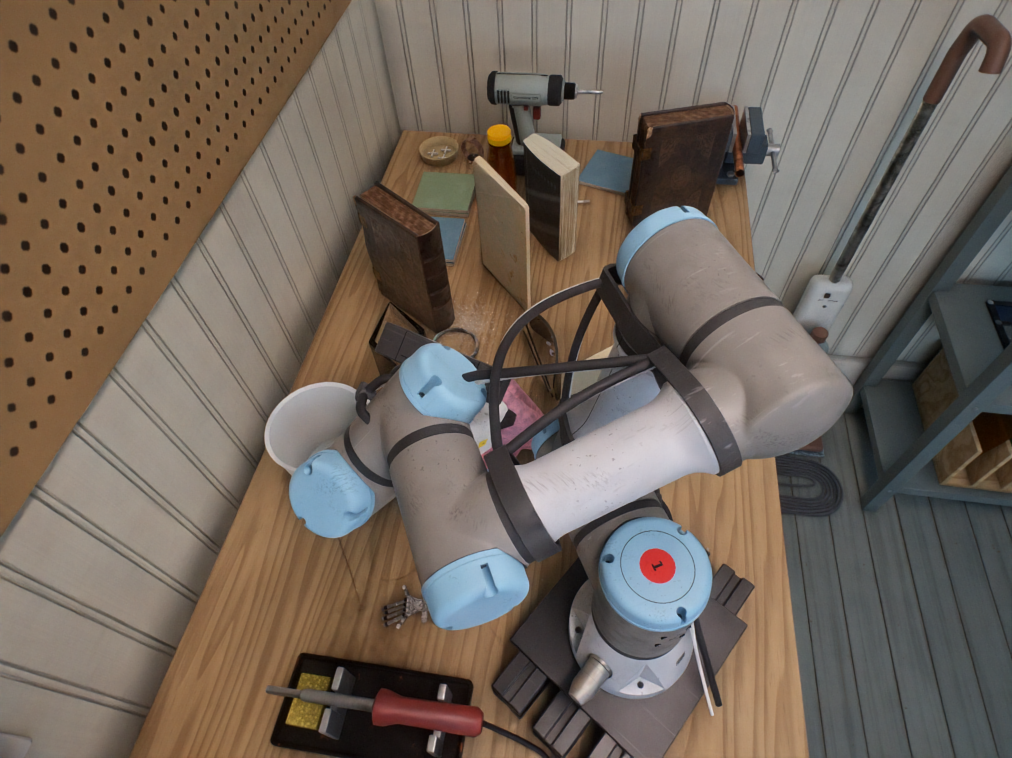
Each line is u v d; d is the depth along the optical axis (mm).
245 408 870
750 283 387
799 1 1073
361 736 663
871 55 1125
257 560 787
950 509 1681
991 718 1397
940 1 1044
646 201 1068
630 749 608
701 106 984
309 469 456
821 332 1480
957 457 1511
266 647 725
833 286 1428
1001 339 1359
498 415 403
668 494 815
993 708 1408
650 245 421
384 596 753
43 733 586
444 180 1203
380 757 651
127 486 658
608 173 1205
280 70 834
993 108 1167
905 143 1144
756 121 1124
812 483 1741
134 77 585
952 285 1431
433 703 631
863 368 1760
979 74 1124
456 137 1310
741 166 1087
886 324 1640
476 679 695
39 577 562
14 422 497
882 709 1414
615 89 1244
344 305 1039
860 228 1302
